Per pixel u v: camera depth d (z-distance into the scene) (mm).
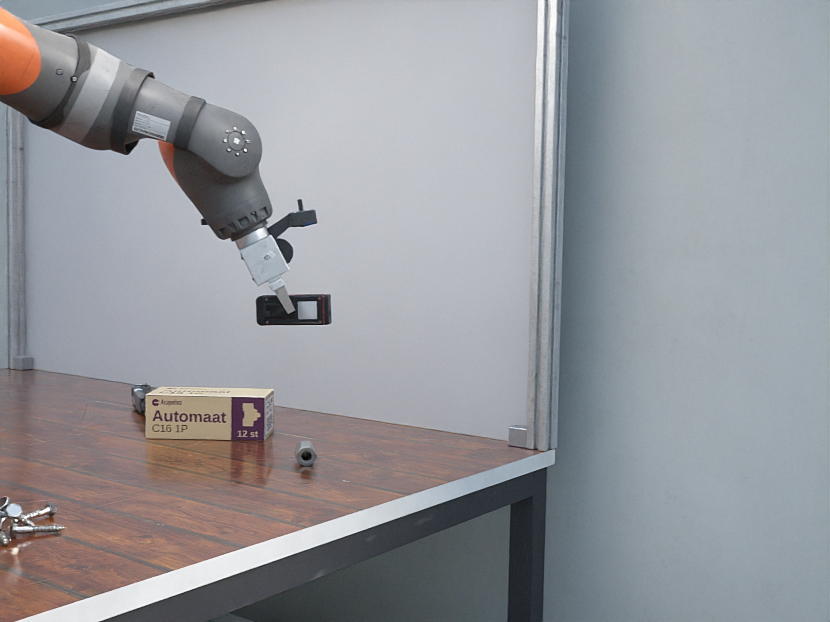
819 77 1654
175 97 1413
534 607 1845
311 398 2212
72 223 2701
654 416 1854
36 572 1113
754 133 1722
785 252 1699
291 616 2445
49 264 2772
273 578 1275
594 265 1915
